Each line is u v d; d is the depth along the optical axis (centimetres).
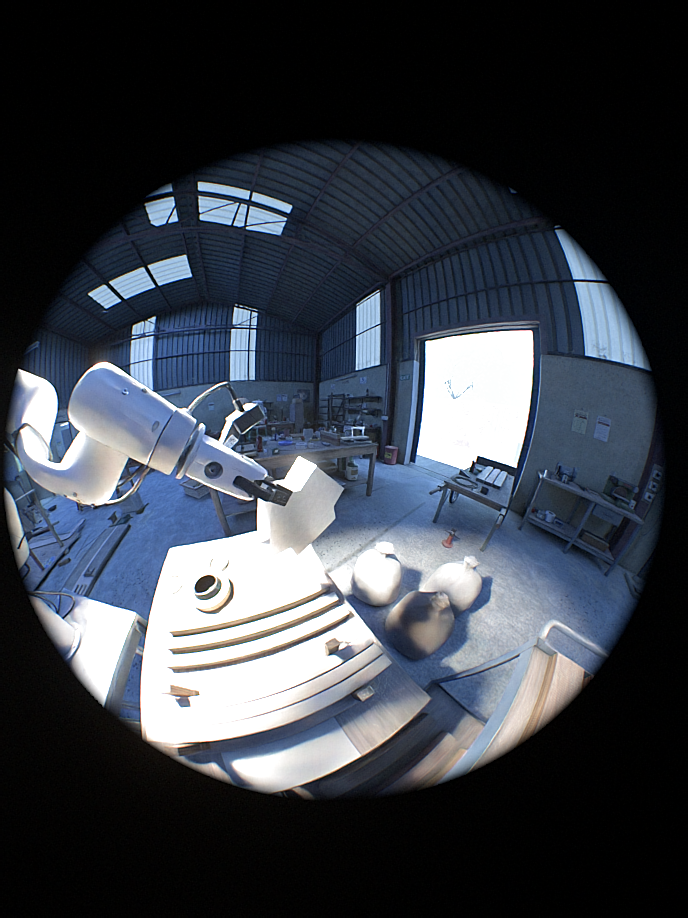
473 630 57.2
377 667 16.2
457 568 70.9
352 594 98.3
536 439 134.2
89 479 6.1
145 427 9.3
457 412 700.3
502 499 108.1
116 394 6.4
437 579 75.7
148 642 12.4
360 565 86.9
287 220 108.2
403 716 8.9
